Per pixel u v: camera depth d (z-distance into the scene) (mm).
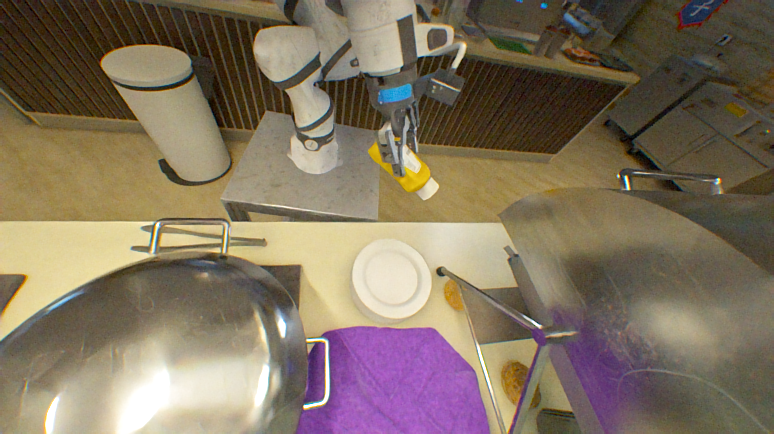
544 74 1722
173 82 1146
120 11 1192
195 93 1268
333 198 764
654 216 242
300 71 541
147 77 1088
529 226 388
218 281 374
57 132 1636
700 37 2861
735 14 2620
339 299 560
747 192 2343
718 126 2302
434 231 722
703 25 2840
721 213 243
